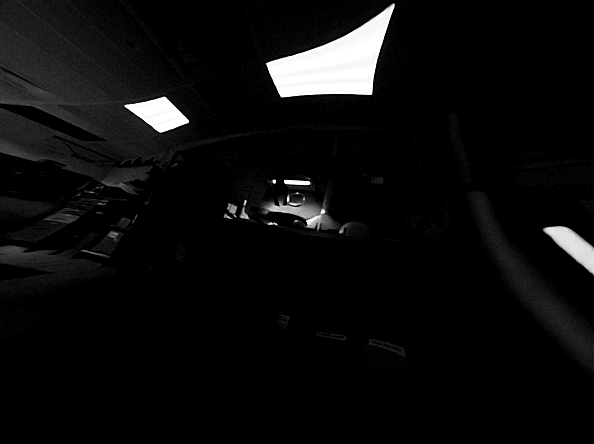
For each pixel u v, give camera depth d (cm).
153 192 177.1
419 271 73.6
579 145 138.7
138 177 363.8
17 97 310.6
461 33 111.4
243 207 144.4
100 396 53.6
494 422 61.6
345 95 165.0
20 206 253.1
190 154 208.6
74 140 399.3
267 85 170.0
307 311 83.0
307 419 53.1
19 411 54.3
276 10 112.9
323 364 66.7
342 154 66.0
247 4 115.3
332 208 159.9
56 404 53.8
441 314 107.0
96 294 101.1
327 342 73.6
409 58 118.5
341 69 133.1
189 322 89.8
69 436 48.8
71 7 160.3
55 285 112.7
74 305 91.4
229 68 151.5
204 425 47.7
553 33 116.3
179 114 231.1
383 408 38.8
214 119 244.0
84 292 103.4
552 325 21.7
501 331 23.4
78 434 48.5
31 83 275.6
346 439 31.8
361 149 58.1
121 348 65.6
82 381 57.5
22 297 101.7
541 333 21.8
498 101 139.2
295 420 51.8
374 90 145.7
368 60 122.2
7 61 242.8
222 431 47.5
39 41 199.6
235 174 234.3
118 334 71.7
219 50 139.4
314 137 226.1
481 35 112.7
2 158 245.2
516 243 24.8
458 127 39.4
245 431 48.0
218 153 270.2
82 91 242.0
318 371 70.5
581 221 28.1
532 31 114.4
